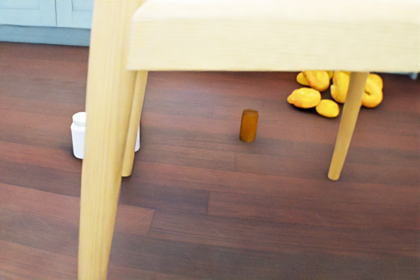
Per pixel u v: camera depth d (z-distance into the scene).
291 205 0.841
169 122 1.175
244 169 0.966
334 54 0.297
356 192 0.864
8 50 1.731
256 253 0.722
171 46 0.313
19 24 1.720
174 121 1.180
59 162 0.998
